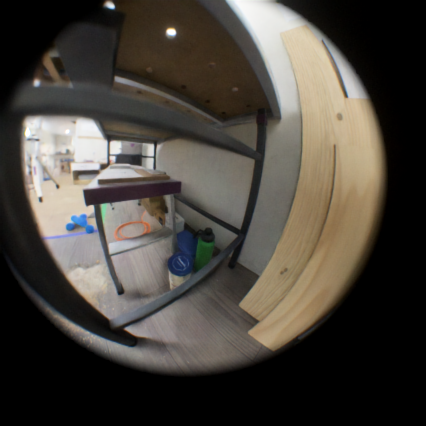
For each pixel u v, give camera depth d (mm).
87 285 242
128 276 361
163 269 438
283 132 317
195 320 210
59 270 51
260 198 413
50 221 511
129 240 349
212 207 649
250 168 447
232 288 336
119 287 271
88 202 218
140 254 512
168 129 98
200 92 309
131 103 68
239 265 464
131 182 335
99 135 2048
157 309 133
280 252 216
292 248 194
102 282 289
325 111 142
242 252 473
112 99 59
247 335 130
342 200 109
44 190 1016
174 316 222
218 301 282
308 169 193
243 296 288
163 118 89
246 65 164
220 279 390
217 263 268
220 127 545
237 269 439
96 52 72
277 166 351
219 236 605
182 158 900
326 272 90
